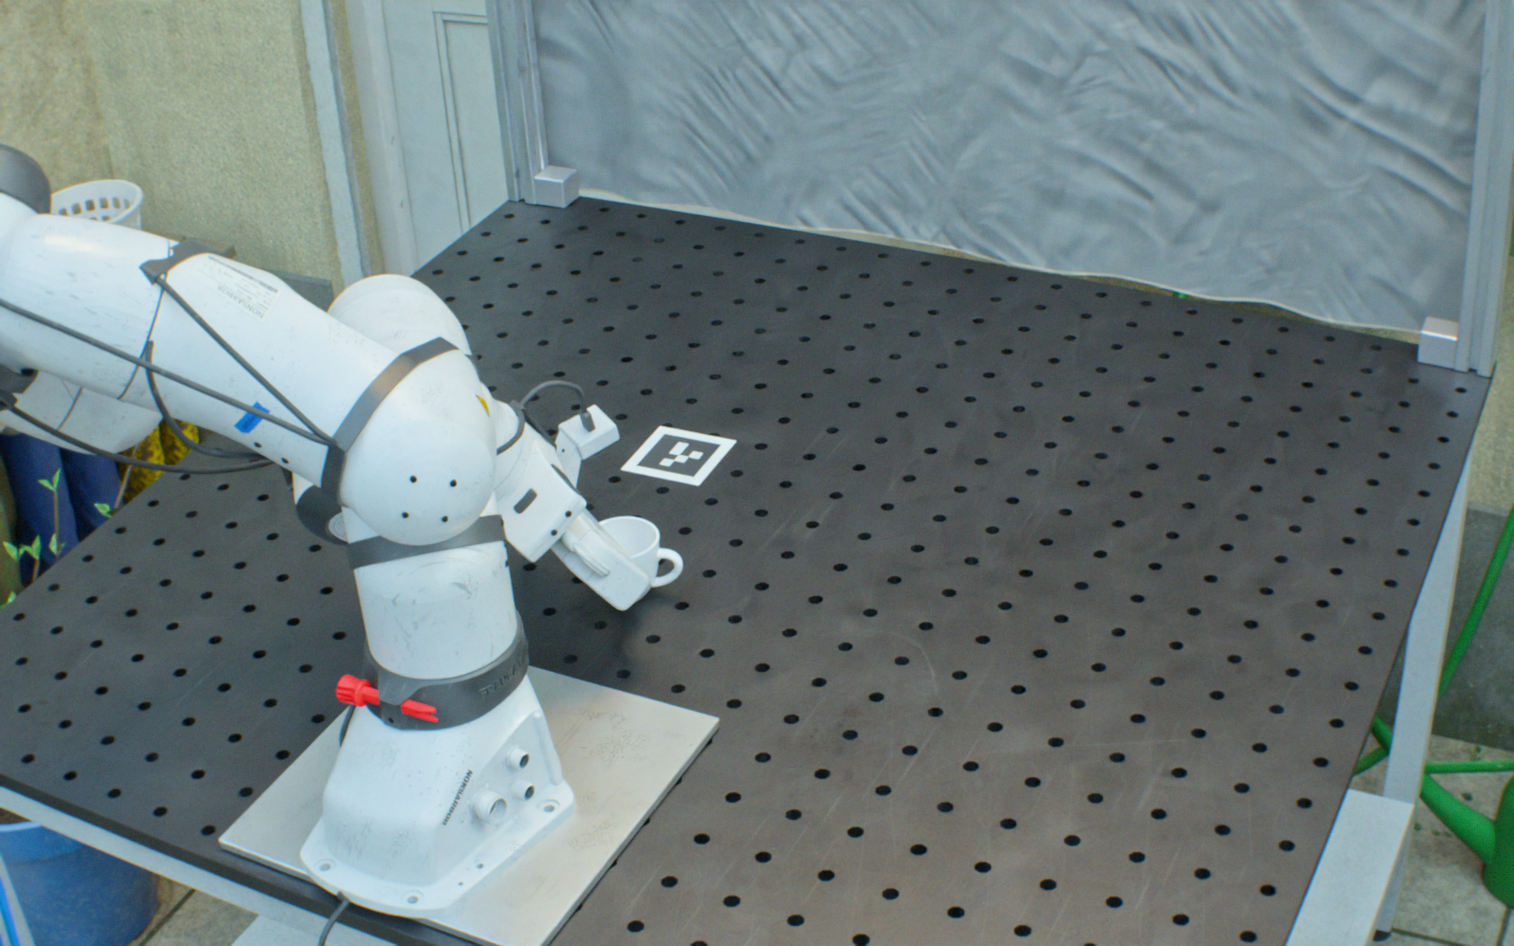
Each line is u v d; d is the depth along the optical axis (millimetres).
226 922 2639
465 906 1495
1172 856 1502
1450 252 2048
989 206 2270
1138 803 1554
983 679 1693
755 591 1816
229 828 1581
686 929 1477
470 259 2391
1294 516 1854
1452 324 2057
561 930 1484
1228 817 1532
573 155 2503
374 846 1494
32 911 2503
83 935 2547
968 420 2027
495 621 1495
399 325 1411
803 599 1802
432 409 1329
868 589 1807
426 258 3433
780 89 2311
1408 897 2526
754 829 1562
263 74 3148
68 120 3287
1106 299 2215
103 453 1436
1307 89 2032
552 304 2284
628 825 1559
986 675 1697
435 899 1490
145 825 1601
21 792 1663
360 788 1500
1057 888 1485
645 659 1746
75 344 1288
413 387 1340
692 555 1867
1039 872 1500
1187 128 2114
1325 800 1537
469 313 2280
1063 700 1663
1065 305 2208
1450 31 1927
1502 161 1909
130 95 3305
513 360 2185
